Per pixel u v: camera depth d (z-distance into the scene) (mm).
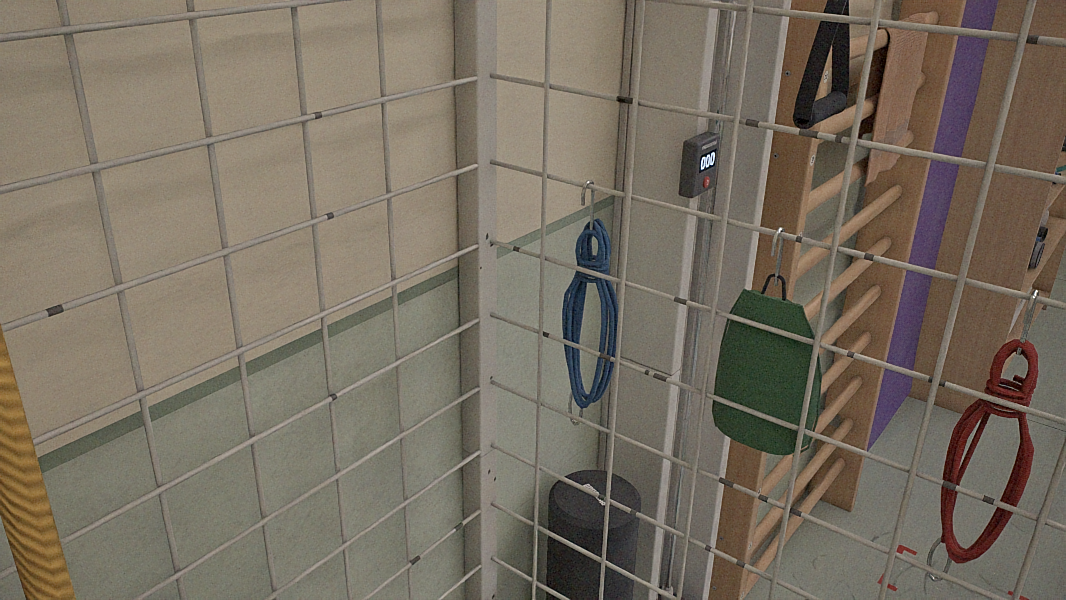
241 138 800
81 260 712
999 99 2834
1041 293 4015
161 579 868
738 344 919
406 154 974
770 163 1587
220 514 906
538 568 1509
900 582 2472
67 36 627
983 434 3142
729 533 1937
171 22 717
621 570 1135
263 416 915
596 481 1401
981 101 2868
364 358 1013
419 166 996
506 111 1092
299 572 1027
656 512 1526
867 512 2743
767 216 1626
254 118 805
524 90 1109
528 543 1455
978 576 2499
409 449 1128
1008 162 2880
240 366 836
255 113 804
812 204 1767
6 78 631
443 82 989
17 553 116
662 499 1522
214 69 759
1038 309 3864
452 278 1099
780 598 2409
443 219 1055
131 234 741
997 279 3023
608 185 1337
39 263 686
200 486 875
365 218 952
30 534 115
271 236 812
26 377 703
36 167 664
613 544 1328
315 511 1019
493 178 1048
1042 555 2582
